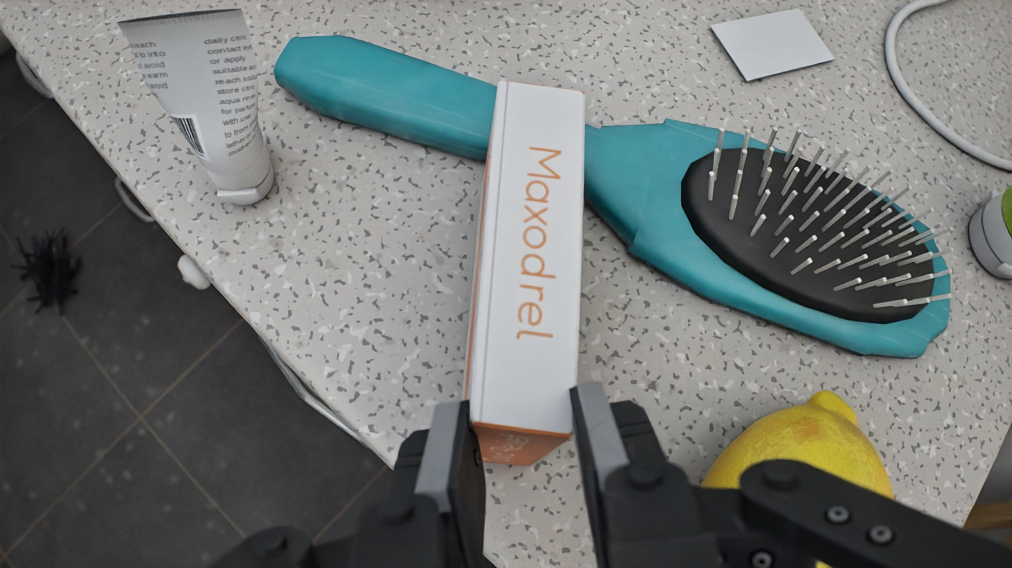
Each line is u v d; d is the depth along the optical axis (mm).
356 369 186
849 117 241
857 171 232
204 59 147
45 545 873
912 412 201
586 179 201
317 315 190
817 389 200
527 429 128
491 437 139
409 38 228
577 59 233
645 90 232
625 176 202
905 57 259
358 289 194
